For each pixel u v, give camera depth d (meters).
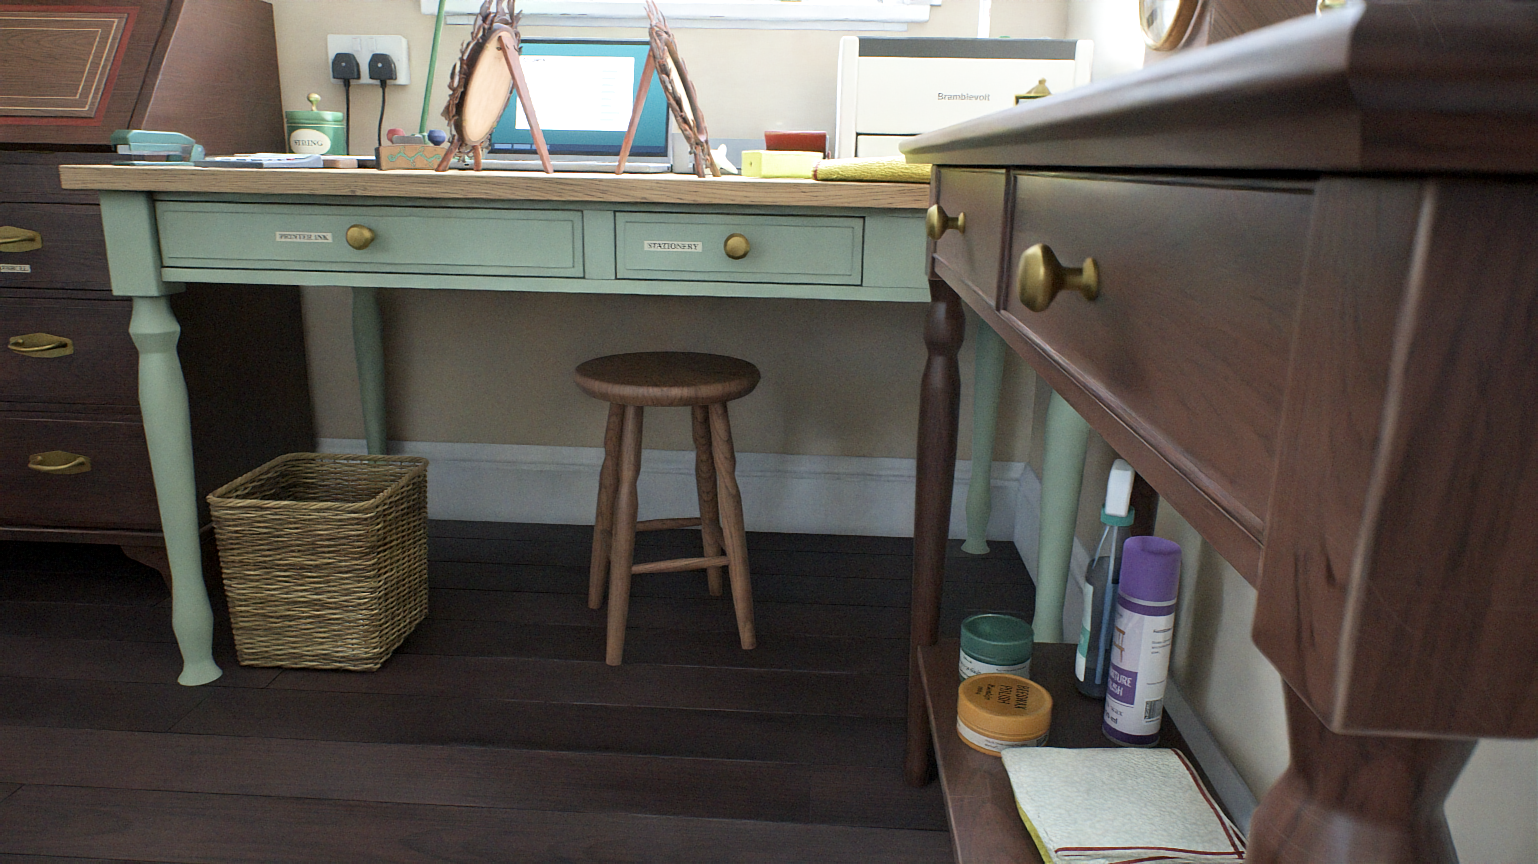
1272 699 0.989
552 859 1.165
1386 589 0.223
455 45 2.016
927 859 1.179
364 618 1.543
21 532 1.797
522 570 1.978
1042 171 0.573
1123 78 0.295
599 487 1.743
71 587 1.859
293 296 2.104
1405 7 0.164
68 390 1.737
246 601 1.545
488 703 1.495
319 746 1.378
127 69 1.663
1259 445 0.288
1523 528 0.218
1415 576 0.222
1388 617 0.224
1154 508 1.201
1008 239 0.678
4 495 1.792
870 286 1.335
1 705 1.462
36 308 1.703
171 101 1.692
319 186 1.302
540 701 1.505
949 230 1.015
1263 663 1.011
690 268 1.340
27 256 1.682
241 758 1.347
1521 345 0.208
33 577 1.899
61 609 1.770
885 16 1.933
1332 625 0.232
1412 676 0.228
